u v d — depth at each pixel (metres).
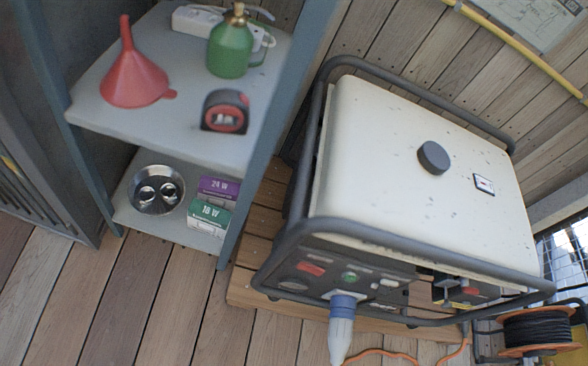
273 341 0.792
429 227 0.458
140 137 0.396
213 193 0.718
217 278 0.835
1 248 0.655
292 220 0.464
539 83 0.649
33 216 0.681
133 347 0.669
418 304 0.875
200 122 0.418
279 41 0.617
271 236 0.845
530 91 0.676
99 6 0.434
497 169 0.622
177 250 0.838
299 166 0.529
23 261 0.665
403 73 0.738
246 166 0.427
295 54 0.256
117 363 0.636
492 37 0.592
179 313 0.752
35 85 0.358
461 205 0.512
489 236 0.498
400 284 0.558
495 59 0.636
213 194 0.722
